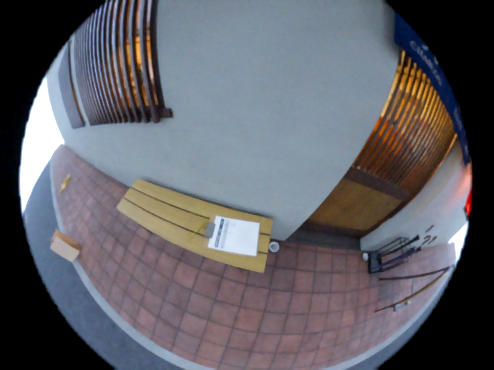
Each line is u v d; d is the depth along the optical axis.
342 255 1.021
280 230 0.983
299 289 0.844
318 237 1.165
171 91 0.392
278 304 0.766
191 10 0.153
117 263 0.759
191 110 0.444
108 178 1.414
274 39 0.219
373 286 0.715
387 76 0.155
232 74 0.323
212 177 0.712
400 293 0.475
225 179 0.695
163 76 0.345
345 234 1.138
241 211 0.905
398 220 0.636
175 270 0.880
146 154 0.725
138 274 0.767
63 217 0.720
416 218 0.448
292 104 0.350
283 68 0.278
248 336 0.572
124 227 1.023
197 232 0.723
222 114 0.434
